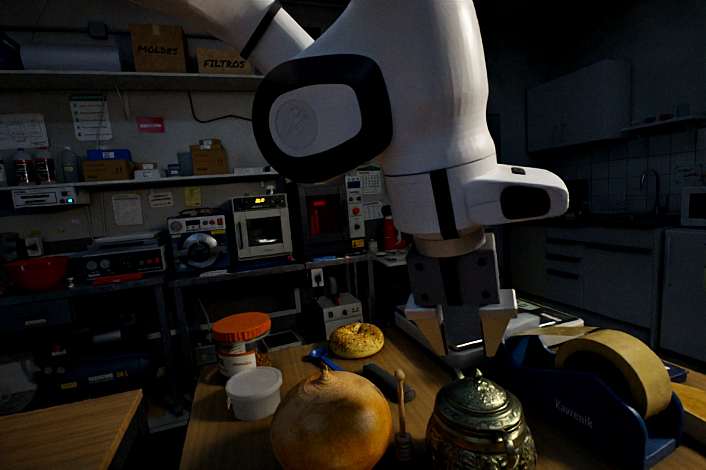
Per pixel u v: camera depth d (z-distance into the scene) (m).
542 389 0.442
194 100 2.392
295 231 2.462
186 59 2.175
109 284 1.780
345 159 0.241
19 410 1.781
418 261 0.289
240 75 2.198
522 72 3.270
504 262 3.418
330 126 0.230
